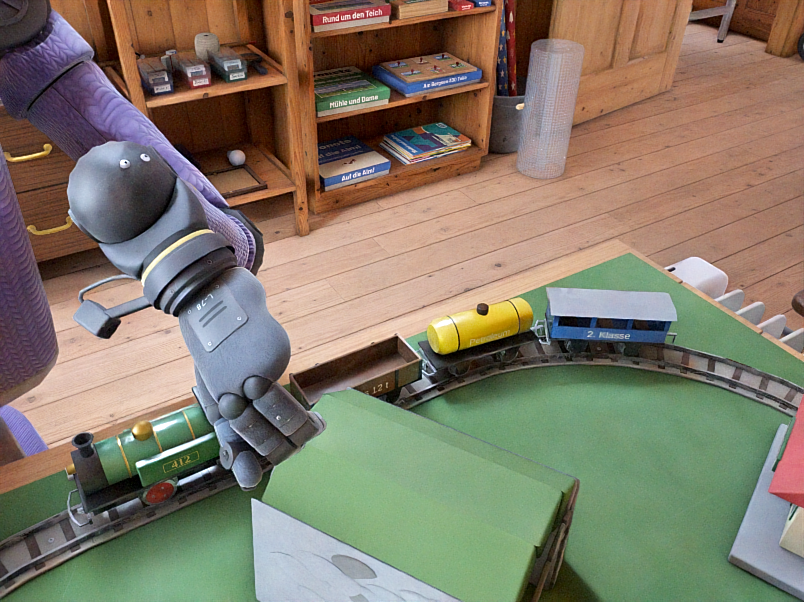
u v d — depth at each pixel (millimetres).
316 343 1972
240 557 625
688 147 3104
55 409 1746
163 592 597
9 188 653
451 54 2781
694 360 848
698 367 838
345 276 2240
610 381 820
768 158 3030
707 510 677
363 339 875
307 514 517
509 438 746
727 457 731
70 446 726
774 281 2273
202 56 2167
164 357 1910
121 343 1954
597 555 635
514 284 978
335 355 849
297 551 533
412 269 2281
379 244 2399
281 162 2659
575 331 813
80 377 1840
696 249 2420
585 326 838
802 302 1154
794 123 3354
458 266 2301
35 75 654
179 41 2282
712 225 2555
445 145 2729
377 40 2655
